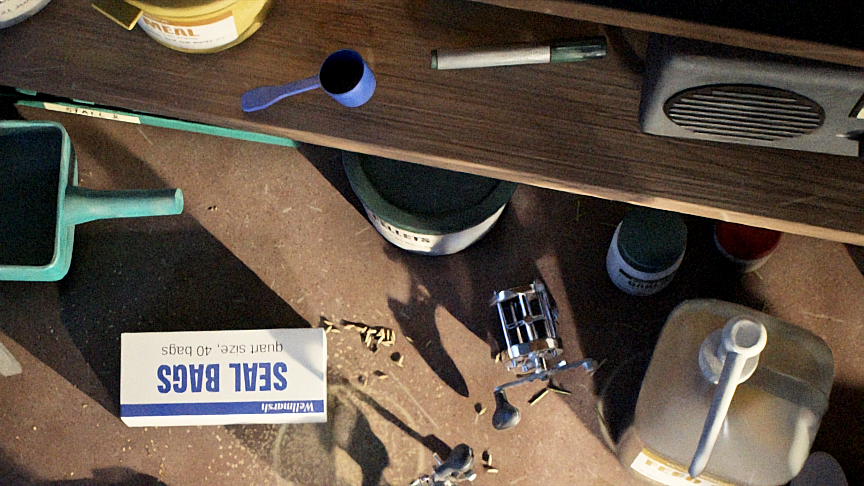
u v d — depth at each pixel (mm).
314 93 1499
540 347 1735
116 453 1819
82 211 1797
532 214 1821
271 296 1832
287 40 1510
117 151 1877
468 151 1477
